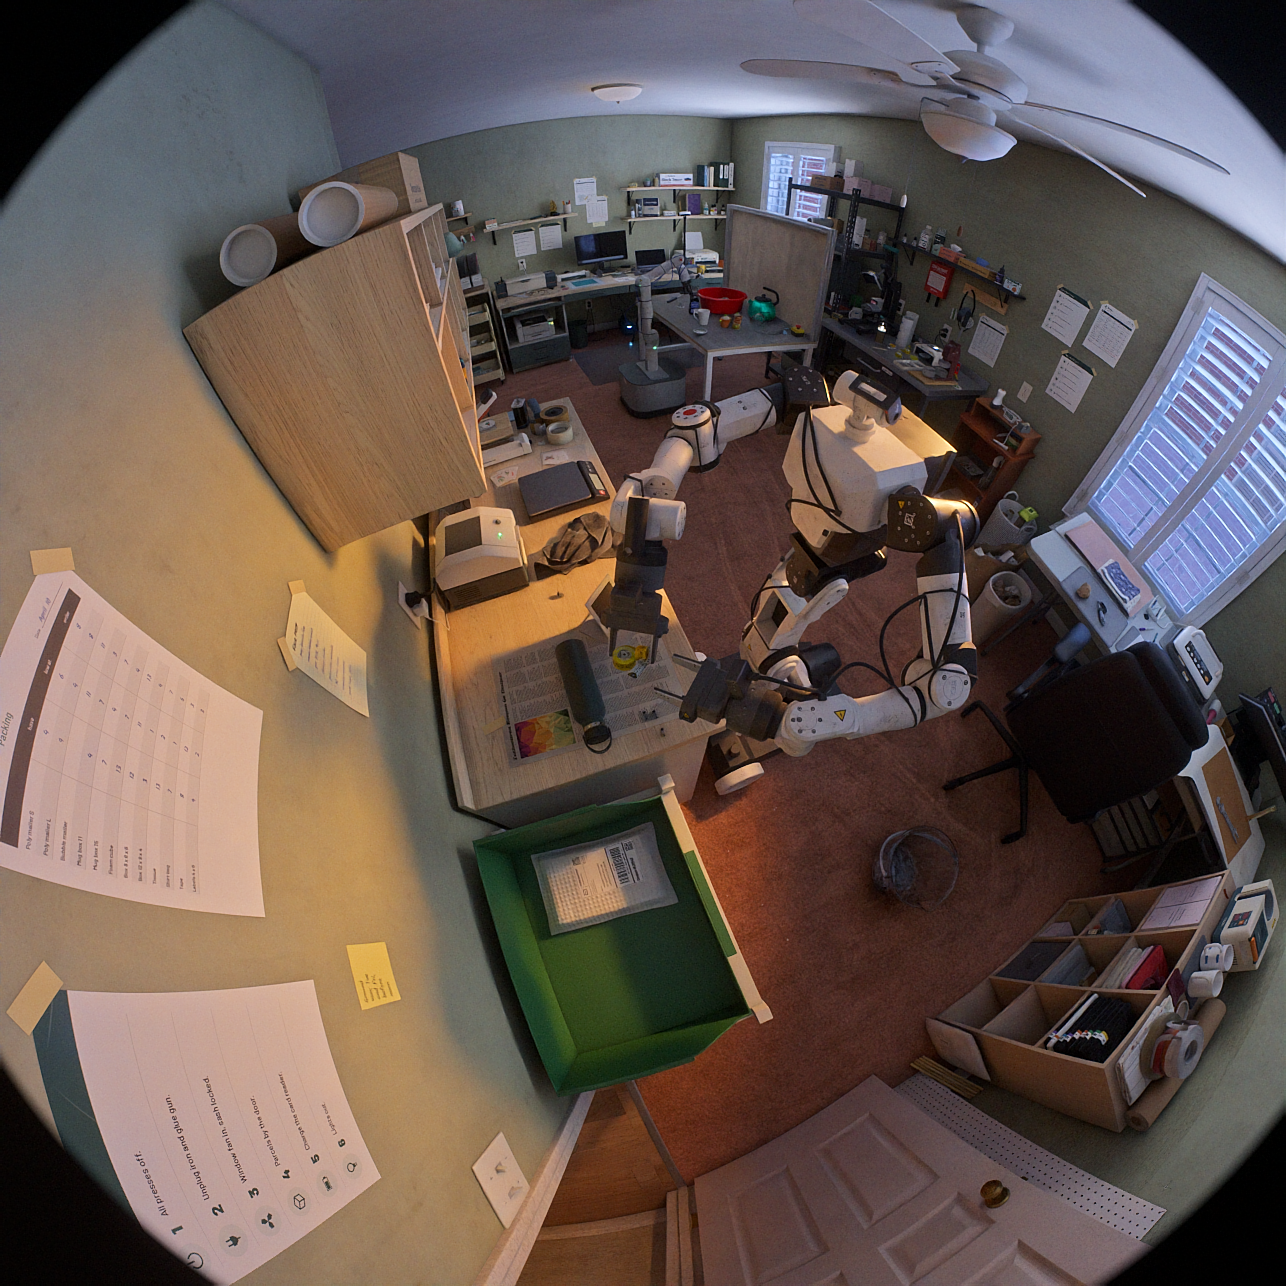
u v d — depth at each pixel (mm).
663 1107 1055
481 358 4071
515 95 1276
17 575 85
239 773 293
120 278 127
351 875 409
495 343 3297
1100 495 1631
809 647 1722
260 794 314
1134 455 1341
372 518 592
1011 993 1057
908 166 1569
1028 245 1271
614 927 850
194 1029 116
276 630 423
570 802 1059
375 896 436
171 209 155
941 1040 1031
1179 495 1097
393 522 616
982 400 1942
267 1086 138
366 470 526
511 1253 161
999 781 1680
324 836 392
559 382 3595
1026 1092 619
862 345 2221
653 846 939
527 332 3478
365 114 860
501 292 3216
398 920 458
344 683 562
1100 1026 527
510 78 968
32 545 98
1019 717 1280
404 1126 229
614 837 952
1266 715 608
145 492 221
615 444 3002
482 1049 457
